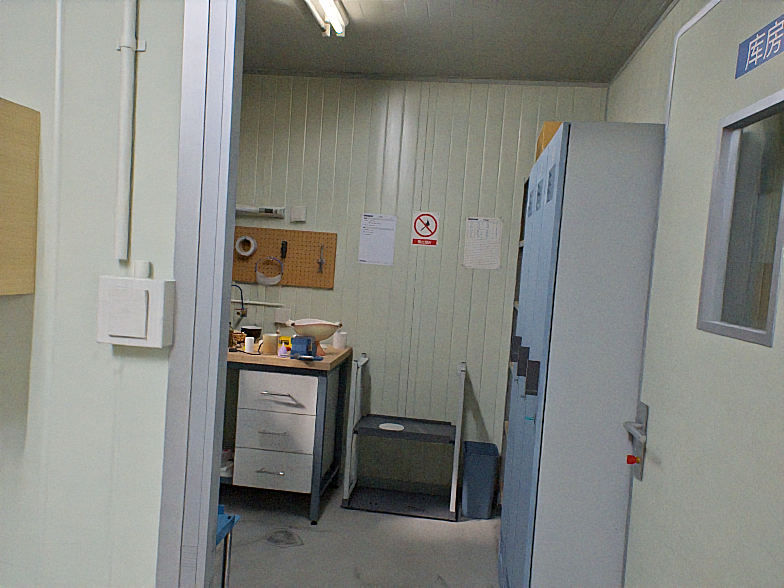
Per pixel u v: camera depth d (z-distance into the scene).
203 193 0.788
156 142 0.793
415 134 3.586
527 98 3.501
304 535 3.053
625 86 3.063
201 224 0.791
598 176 1.682
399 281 3.643
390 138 3.605
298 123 3.665
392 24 2.817
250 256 3.719
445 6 2.581
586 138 1.680
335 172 3.654
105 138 0.801
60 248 0.816
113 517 0.828
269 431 3.173
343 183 3.652
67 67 0.802
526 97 3.502
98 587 0.835
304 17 2.816
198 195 0.787
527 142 3.514
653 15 2.541
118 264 0.808
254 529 3.081
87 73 0.799
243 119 3.704
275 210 3.629
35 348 0.828
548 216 1.836
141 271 0.787
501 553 2.550
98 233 0.809
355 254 3.666
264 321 3.755
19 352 0.831
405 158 3.601
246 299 3.761
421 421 3.628
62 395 0.827
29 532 0.843
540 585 1.760
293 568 2.732
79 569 0.837
